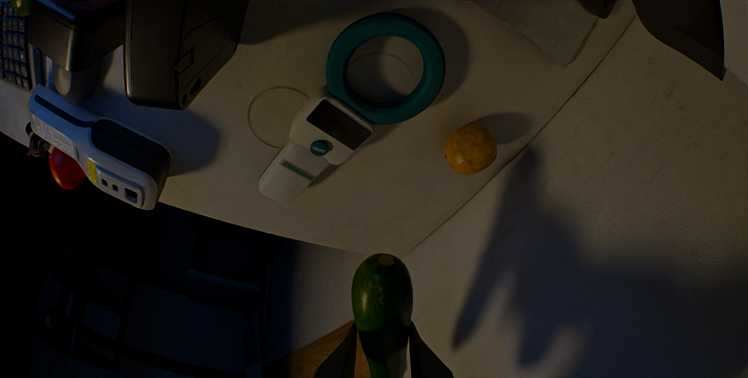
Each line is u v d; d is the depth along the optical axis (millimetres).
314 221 328
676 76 114
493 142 215
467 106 228
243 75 182
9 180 449
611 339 137
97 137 147
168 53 77
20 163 567
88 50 63
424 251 405
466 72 203
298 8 152
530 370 194
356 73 196
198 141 218
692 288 83
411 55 189
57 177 137
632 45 160
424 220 352
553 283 212
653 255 128
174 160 228
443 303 336
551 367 176
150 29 66
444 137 253
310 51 178
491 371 232
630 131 168
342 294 617
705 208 87
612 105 188
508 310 247
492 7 148
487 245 303
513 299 247
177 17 67
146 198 193
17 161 528
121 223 1087
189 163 235
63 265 541
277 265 1502
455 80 208
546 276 221
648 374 89
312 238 355
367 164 268
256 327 1044
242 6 131
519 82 211
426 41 163
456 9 162
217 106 197
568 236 213
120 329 935
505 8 148
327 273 740
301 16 157
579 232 203
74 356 382
